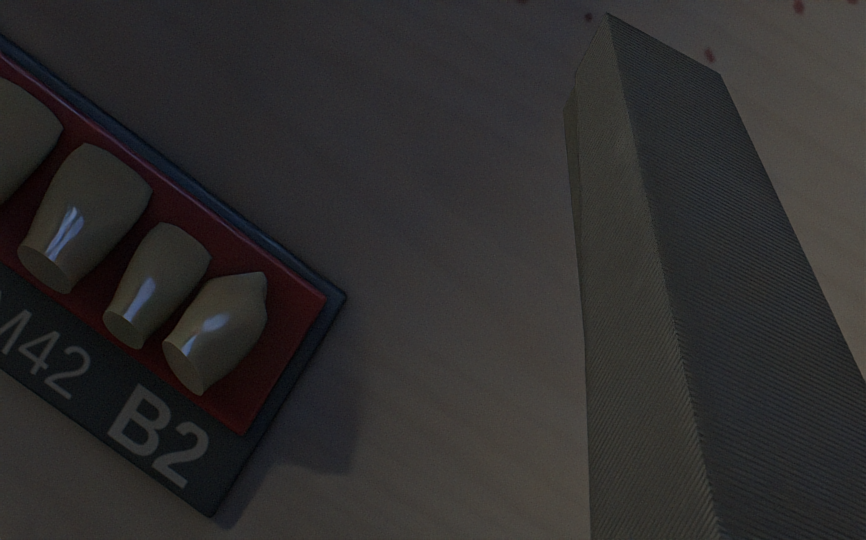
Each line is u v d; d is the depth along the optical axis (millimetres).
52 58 201
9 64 197
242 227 202
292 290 202
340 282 205
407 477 207
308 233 204
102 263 199
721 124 93
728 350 71
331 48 204
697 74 98
